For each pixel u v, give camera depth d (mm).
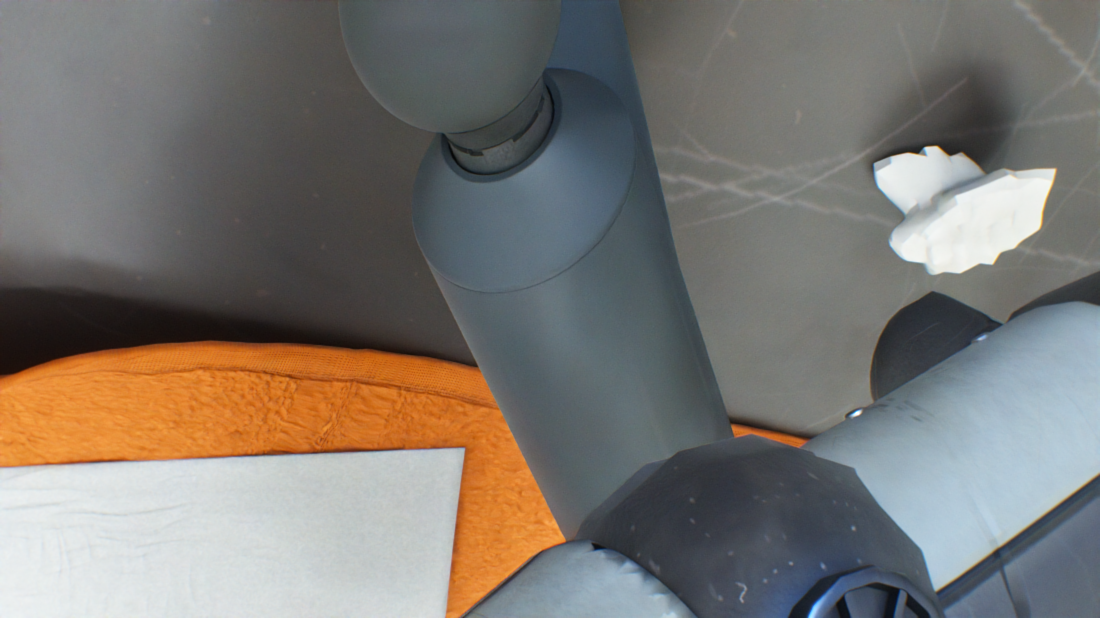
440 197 283
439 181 283
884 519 122
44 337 466
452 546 561
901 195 465
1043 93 458
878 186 468
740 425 545
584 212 276
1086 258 514
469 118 255
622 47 374
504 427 523
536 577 120
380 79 251
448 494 540
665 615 112
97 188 429
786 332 516
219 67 407
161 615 566
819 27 429
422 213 289
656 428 314
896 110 454
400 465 525
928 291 513
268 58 408
